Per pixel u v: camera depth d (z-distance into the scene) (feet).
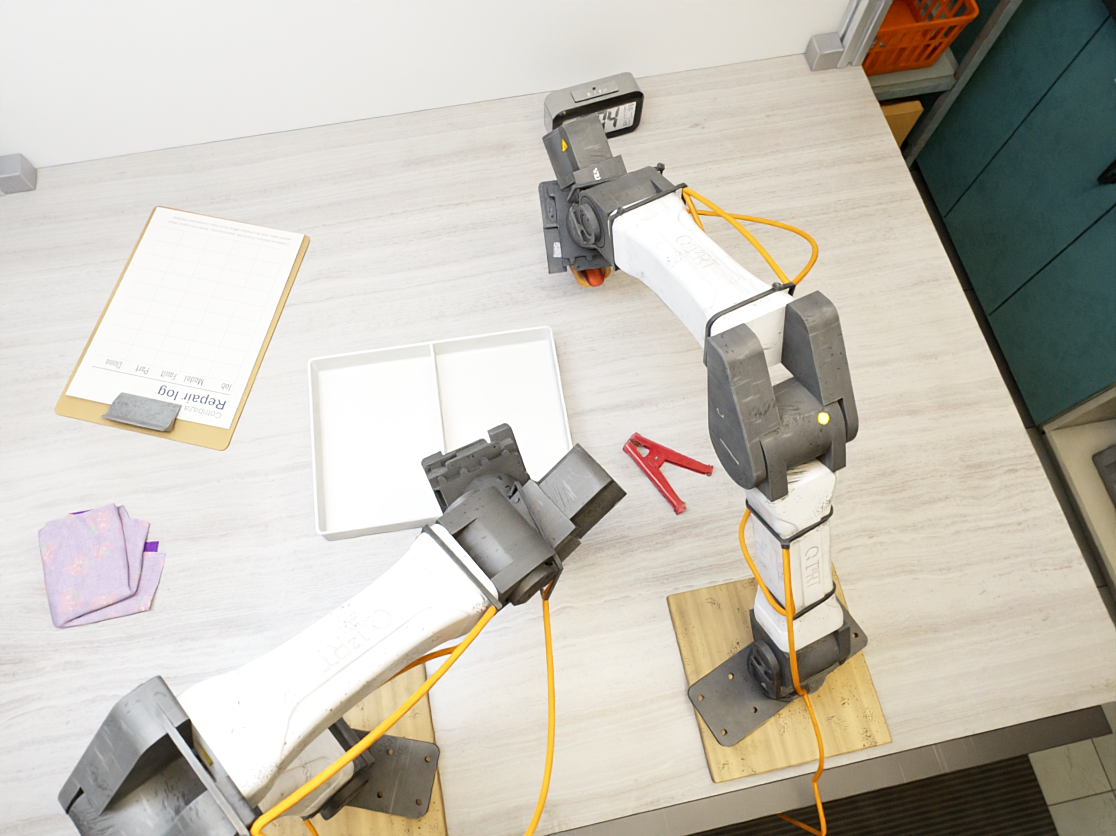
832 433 1.788
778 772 2.619
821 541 2.005
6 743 2.616
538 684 2.710
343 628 1.434
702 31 3.528
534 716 2.672
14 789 2.566
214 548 2.866
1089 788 5.244
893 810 5.166
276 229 3.365
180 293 3.237
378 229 3.385
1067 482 5.966
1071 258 5.257
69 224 3.370
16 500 2.921
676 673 2.730
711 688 2.629
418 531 2.901
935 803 5.185
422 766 2.528
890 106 5.577
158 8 2.881
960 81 5.284
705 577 2.855
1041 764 5.295
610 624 2.788
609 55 3.548
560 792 2.587
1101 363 5.164
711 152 3.564
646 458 2.962
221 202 3.424
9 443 3.003
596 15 3.323
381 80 3.412
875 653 2.765
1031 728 2.691
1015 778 5.248
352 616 1.460
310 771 1.864
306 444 3.019
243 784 1.233
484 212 3.425
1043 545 2.917
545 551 1.690
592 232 2.192
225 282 3.259
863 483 2.995
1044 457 6.107
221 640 2.748
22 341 3.163
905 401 3.124
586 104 3.338
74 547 2.800
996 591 2.852
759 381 1.684
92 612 2.746
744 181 3.508
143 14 2.891
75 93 3.151
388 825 2.493
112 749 1.252
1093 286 5.114
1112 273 4.944
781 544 1.914
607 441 3.043
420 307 3.247
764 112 3.654
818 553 2.016
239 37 3.066
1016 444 3.064
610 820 2.568
